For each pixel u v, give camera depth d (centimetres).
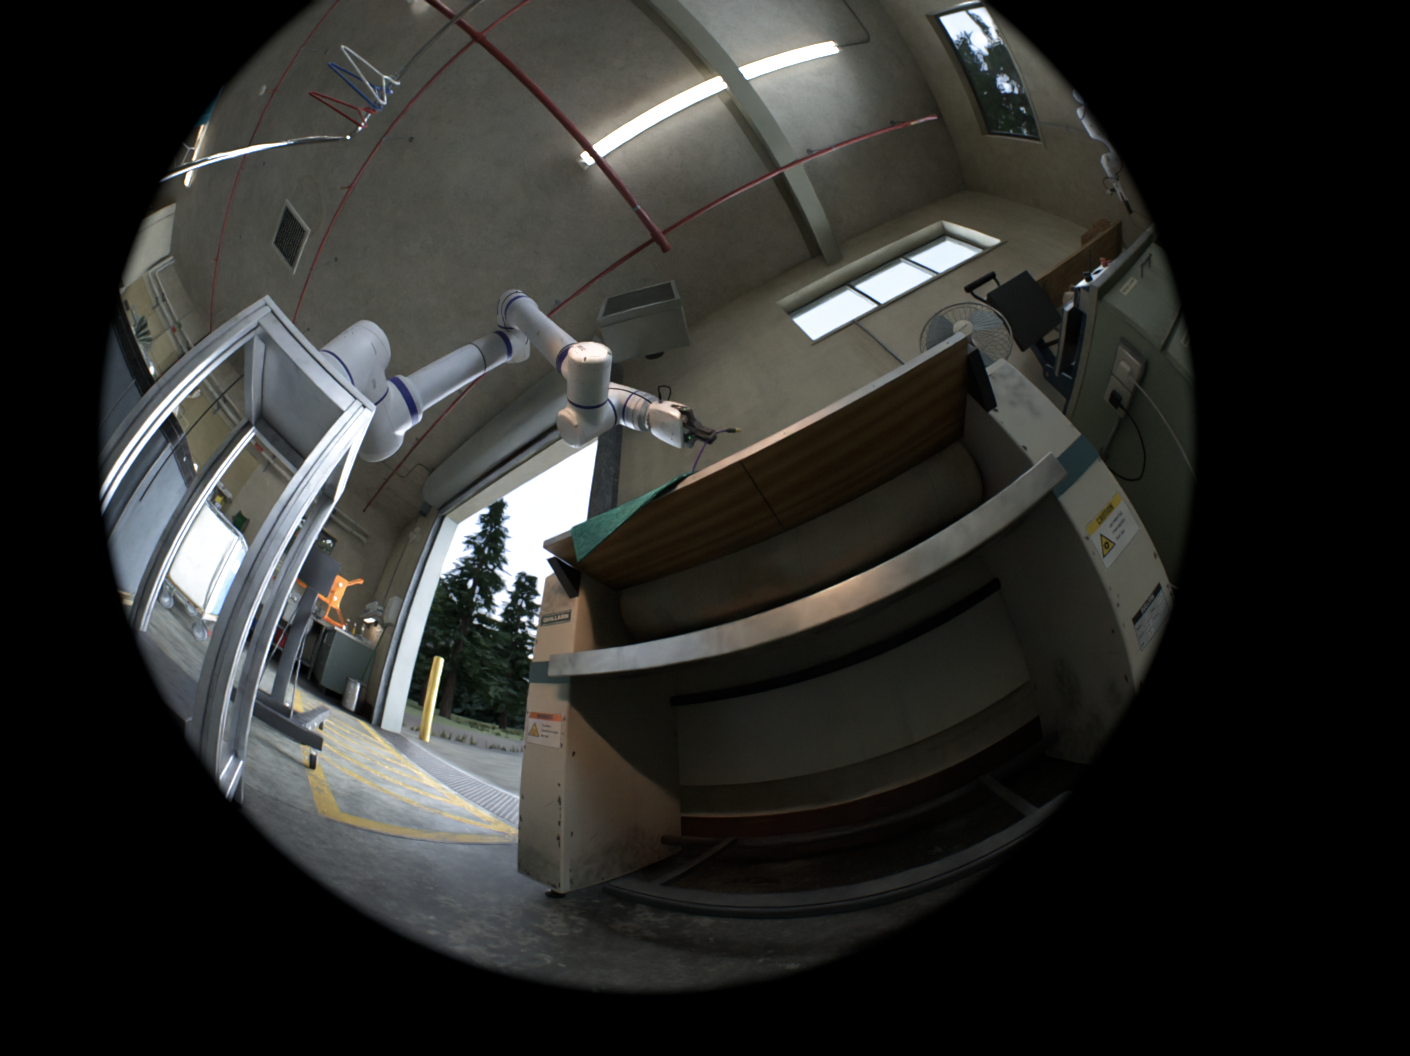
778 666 78.4
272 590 32.9
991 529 28.4
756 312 232.7
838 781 47.5
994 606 47.3
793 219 219.3
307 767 28.4
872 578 37.5
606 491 190.3
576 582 81.1
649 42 123.8
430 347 287.2
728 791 61.0
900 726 45.5
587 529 69.5
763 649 54.6
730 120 168.8
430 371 84.7
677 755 72.3
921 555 34.4
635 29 114.8
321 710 73.7
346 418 39.8
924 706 45.0
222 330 19.5
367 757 72.8
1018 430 35.6
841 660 66.1
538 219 220.7
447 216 207.7
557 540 75.3
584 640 73.0
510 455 307.1
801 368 166.1
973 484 50.2
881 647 61.4
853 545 62.4
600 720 61.5
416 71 107.7
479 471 321.5
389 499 448.2
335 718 109.4
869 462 59.9
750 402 174.2
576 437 79.5
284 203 141.6
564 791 41.7
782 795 52.5
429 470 399.1
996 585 48.1
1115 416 23.9
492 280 251.0
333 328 255.7
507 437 292.7
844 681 64.0
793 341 184.6
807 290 218.0
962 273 123.5
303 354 34.8
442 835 35.0
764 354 193.8
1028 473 27.1
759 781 55.3
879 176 180.5
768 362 186.5
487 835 45.7
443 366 88.1
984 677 38.1
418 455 383.1
